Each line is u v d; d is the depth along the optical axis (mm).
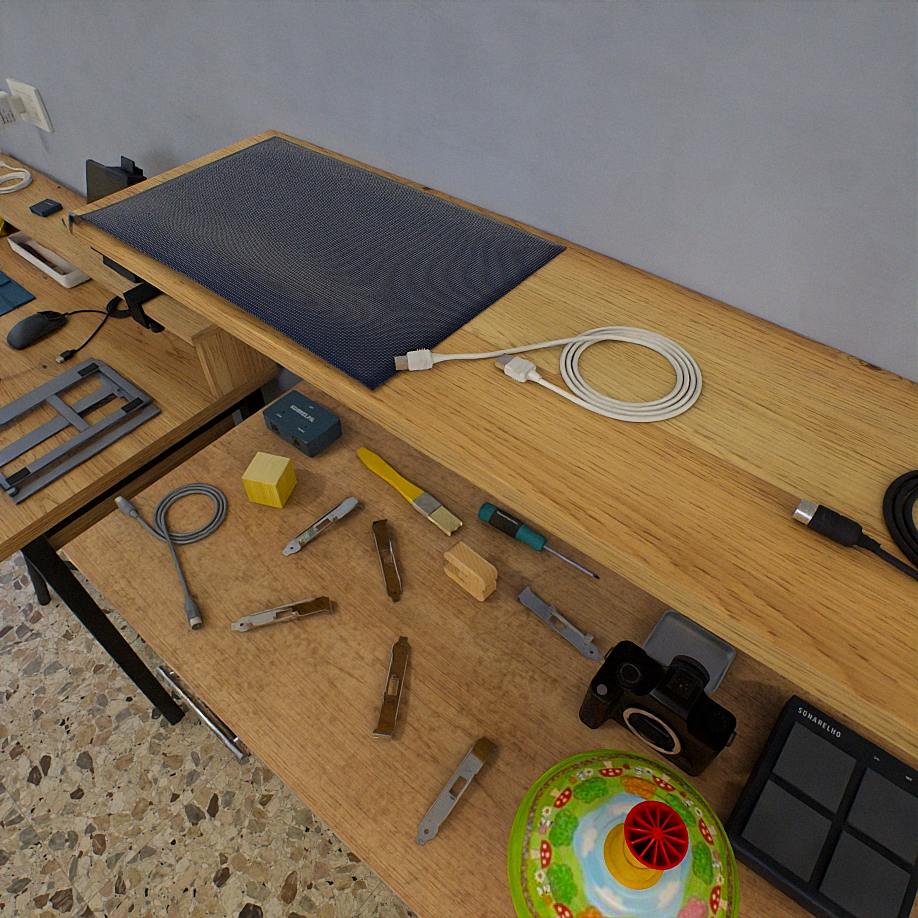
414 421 436
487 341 494
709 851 505
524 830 527
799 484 400
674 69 450
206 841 1259
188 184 667
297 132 747
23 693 1454
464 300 527
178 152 940
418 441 438
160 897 1191
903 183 401
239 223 609
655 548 368
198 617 765
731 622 339
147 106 921
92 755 1366
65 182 1284
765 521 381
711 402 450
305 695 715
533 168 574
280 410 970
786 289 491
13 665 1499
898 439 427
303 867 1231
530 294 536
